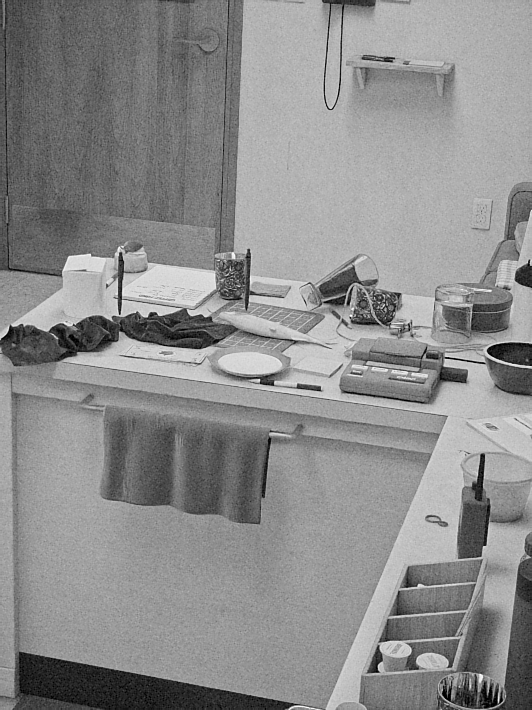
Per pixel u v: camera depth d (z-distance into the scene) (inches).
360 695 69.92
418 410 106.35
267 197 224.53
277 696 118.98
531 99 209.72
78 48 224.15
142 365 112.33
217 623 118.24
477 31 208.64
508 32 207.59
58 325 114.09
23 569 121.39
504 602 80.48
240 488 109.56
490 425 103.78
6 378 114.91
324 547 113.55
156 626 119.83
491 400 108.90
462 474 96.16
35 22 224.59
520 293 118.52
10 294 227.68
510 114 211.15
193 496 110.79
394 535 111.68
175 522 116.25
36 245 236.54
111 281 131.21
